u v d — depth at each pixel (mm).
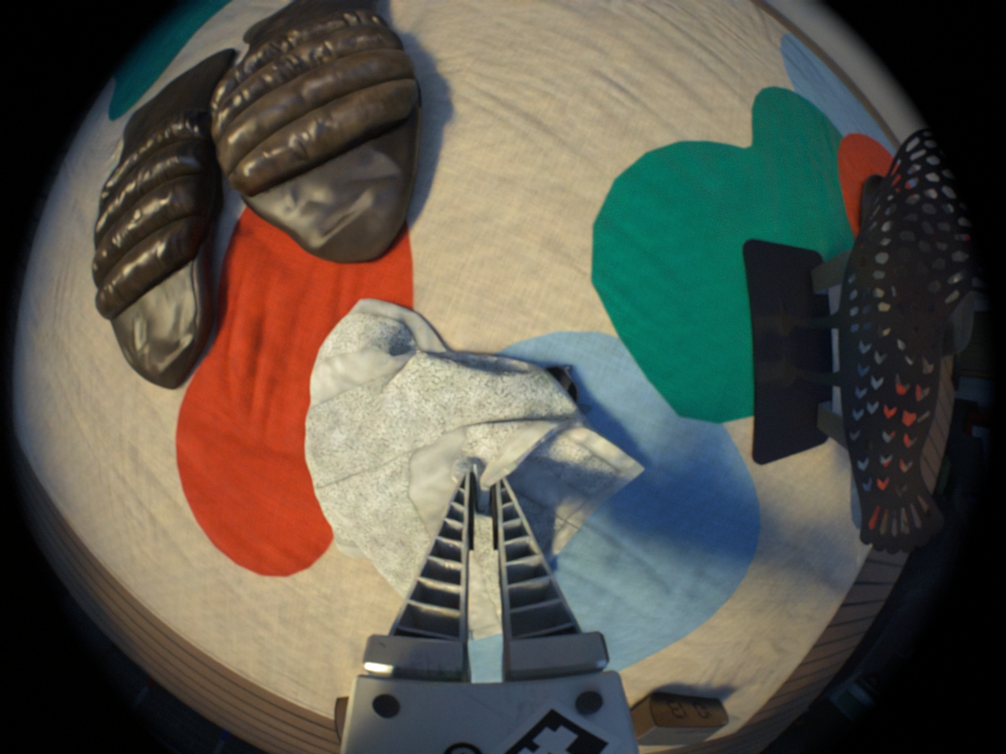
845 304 149
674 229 208
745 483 227
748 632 245
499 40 188
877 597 288
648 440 216
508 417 176
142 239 146
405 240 196
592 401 212
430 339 197
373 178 173
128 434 186
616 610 226
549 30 189
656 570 225
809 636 263
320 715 218
